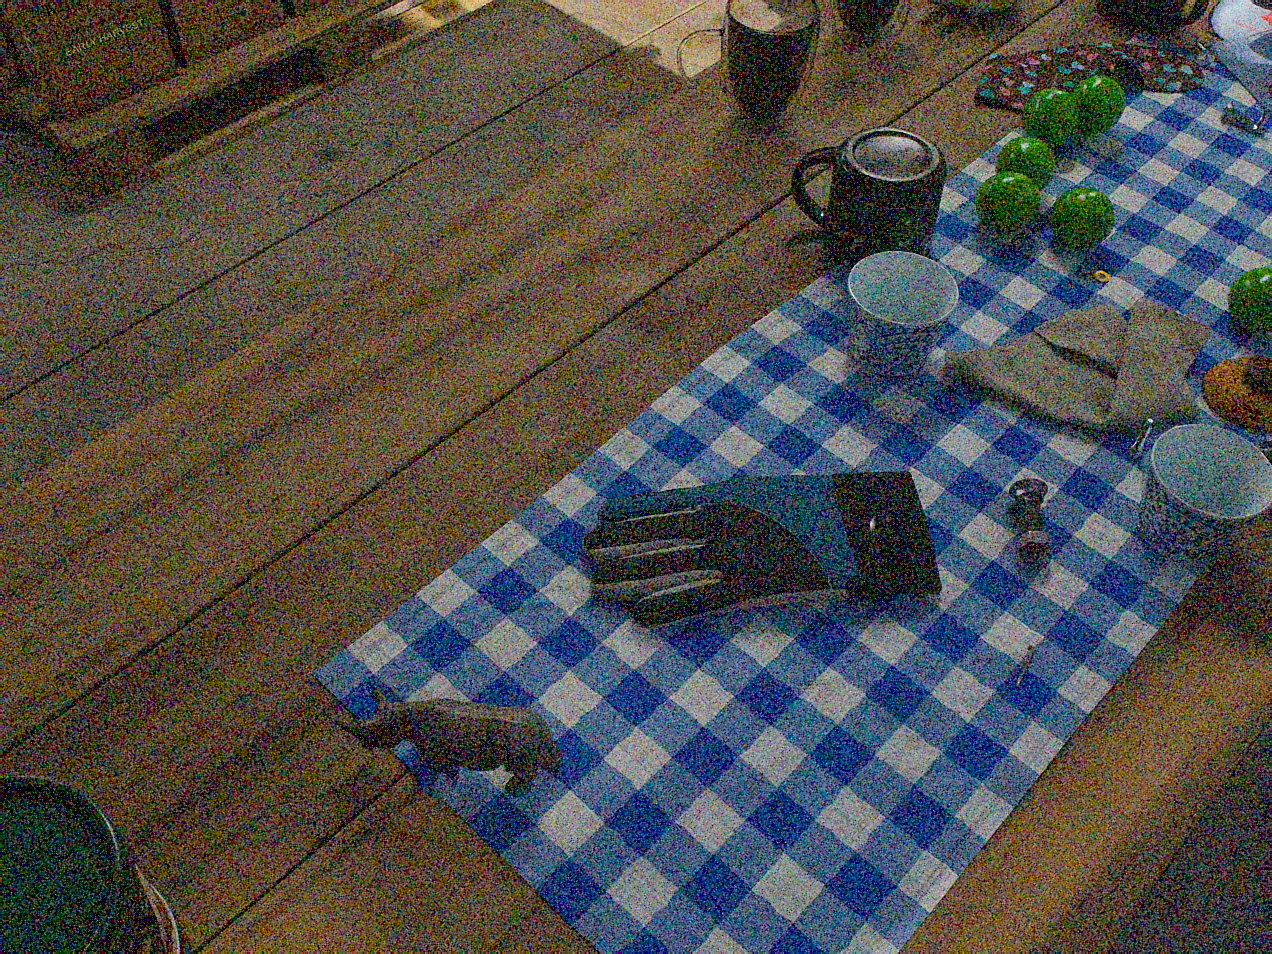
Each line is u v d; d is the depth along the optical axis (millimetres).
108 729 794
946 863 750
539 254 1089
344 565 879
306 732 797
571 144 2512
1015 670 835
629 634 846
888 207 1024
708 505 890
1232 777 1670
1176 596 876
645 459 943
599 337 1027
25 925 580
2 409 2034
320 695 814
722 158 1181
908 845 757
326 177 2430
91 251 2281
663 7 2845
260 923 719
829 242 1090
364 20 2574
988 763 791
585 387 991
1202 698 826
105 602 854
